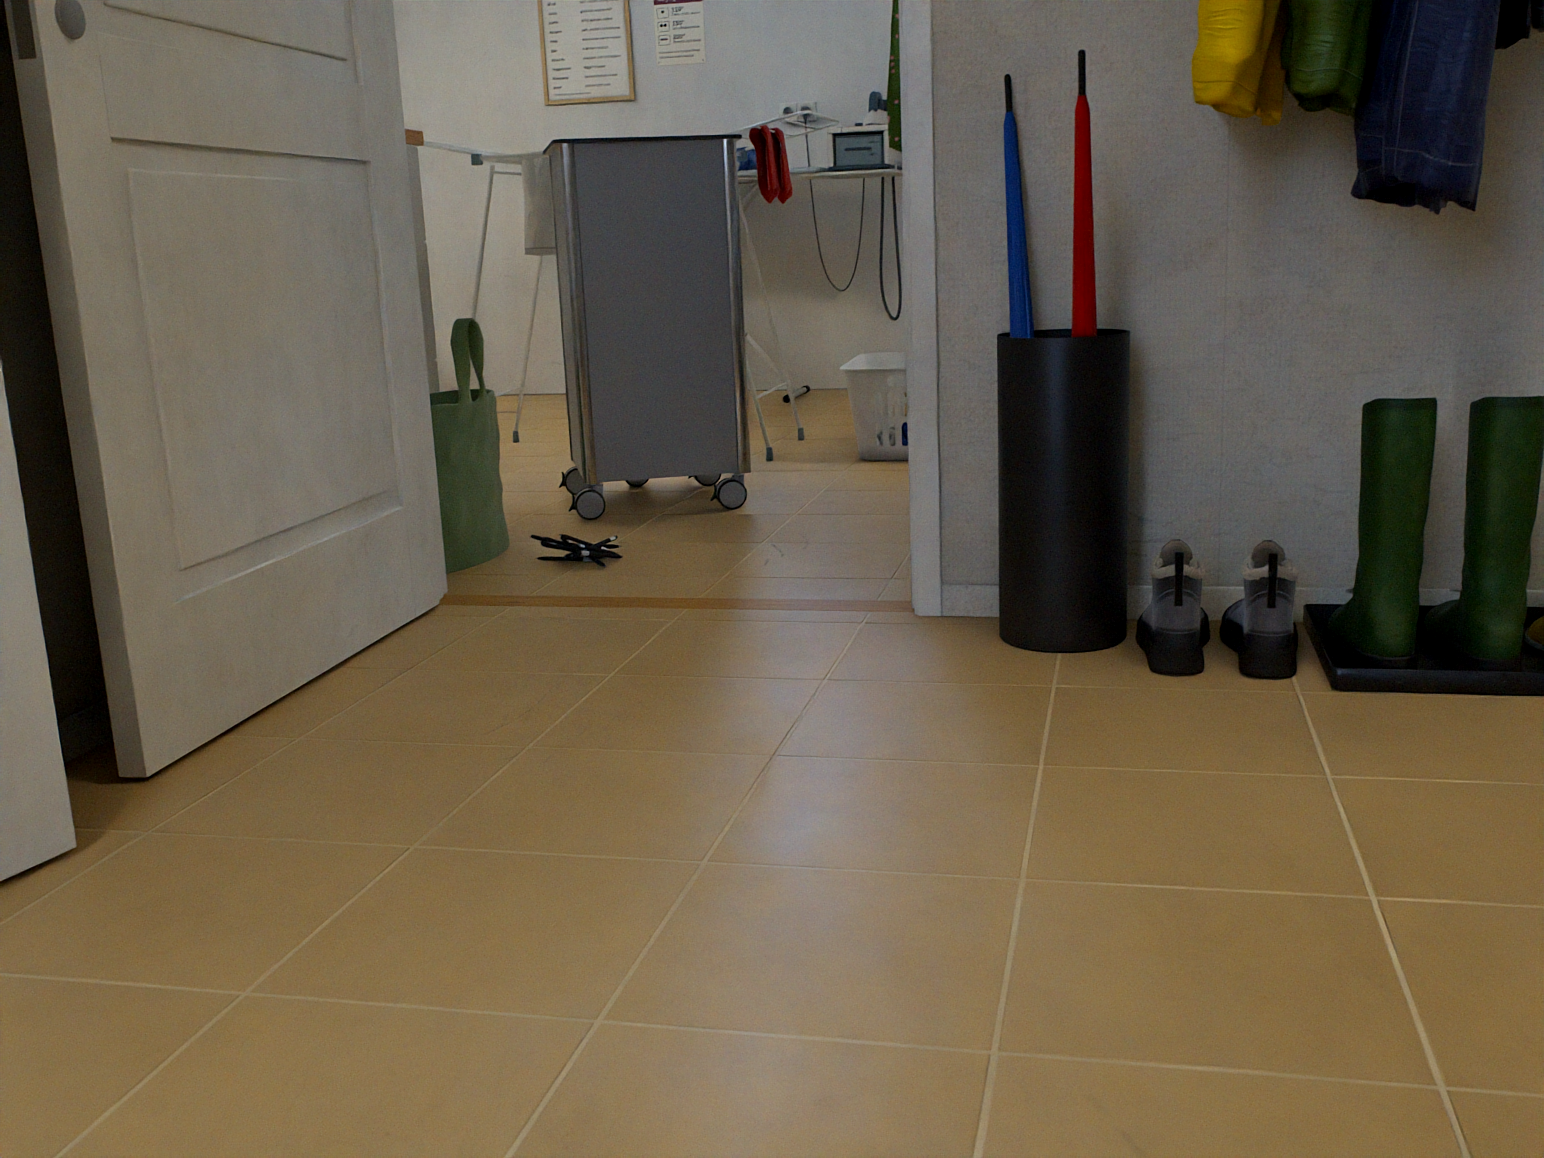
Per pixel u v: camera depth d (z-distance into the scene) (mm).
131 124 1852
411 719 2110
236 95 2084
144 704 1880
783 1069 1183
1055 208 2373
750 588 2818
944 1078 1161
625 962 1370
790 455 4521
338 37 2380
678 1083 1169
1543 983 1266
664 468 3594
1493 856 1519
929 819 1675
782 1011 1272
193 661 1986
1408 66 1802
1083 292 2172
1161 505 2442
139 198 1874
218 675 2044
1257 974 1301
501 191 6529
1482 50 1769
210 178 2028
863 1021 1250
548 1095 1161
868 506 3620
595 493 3573
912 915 1440
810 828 1663
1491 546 2014
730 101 6229
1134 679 2159
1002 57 2338
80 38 1755
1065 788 1750
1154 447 2424
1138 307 2380
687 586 2855
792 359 6420
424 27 6438
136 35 1877
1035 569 2289
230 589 2072
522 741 1996
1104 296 2387
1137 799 1708
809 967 1346
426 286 3336
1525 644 2245
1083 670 2213
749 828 1670
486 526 3156
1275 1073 1151
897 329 6294
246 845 1680
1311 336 2334
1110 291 2383
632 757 1916
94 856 1667
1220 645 2313
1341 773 1762
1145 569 2472
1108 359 2215
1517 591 2020
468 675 2317
